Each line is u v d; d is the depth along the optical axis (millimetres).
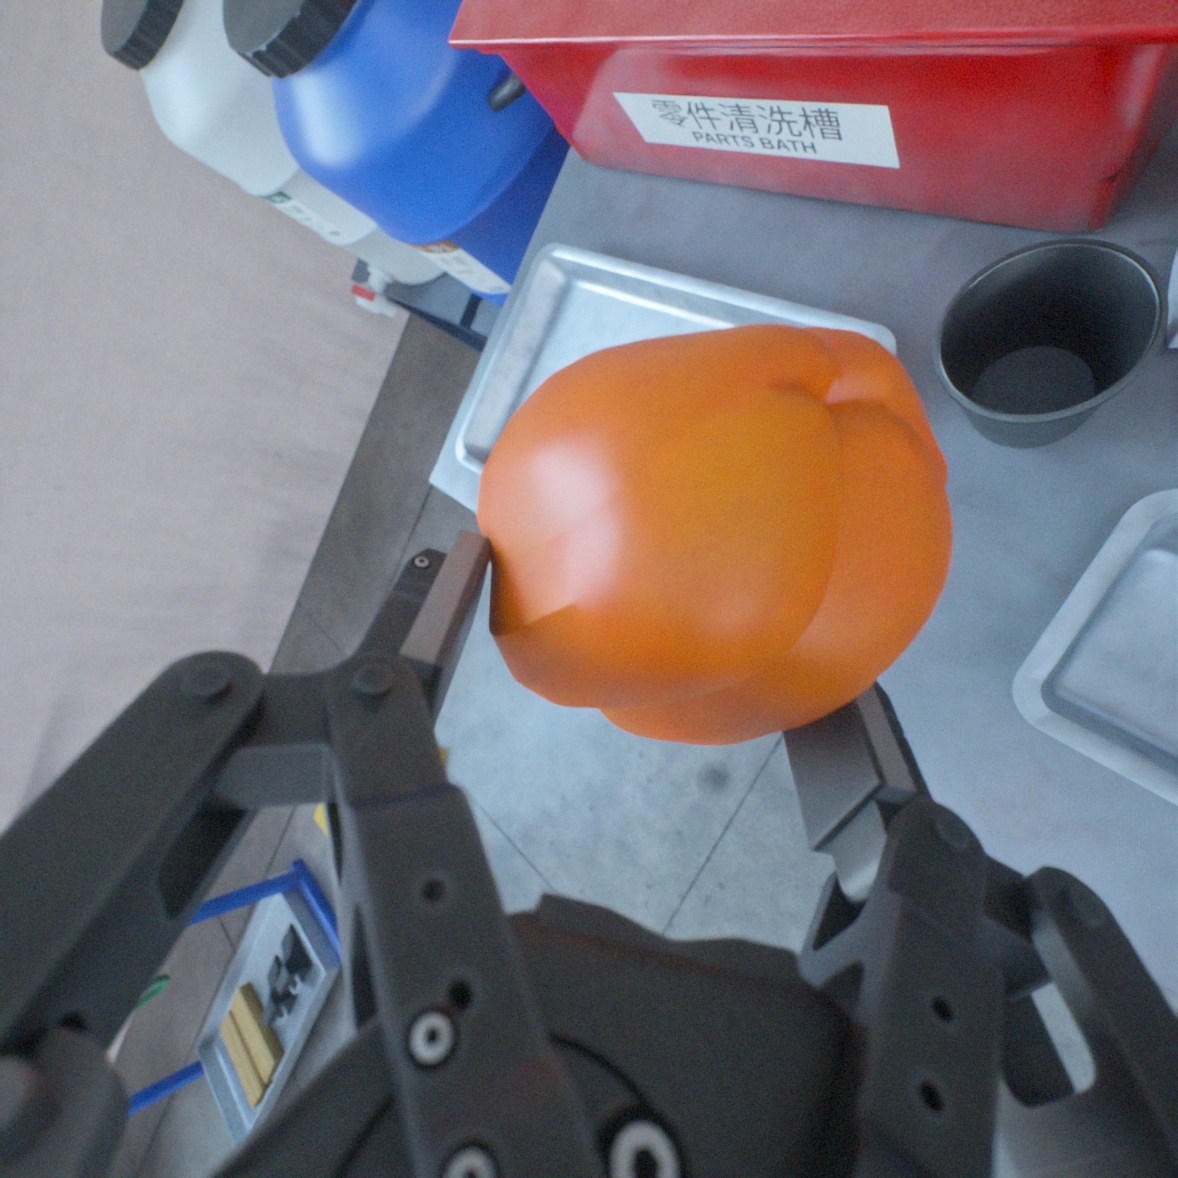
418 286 1320
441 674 88
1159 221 325
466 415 621
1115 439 326
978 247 373
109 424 1619
